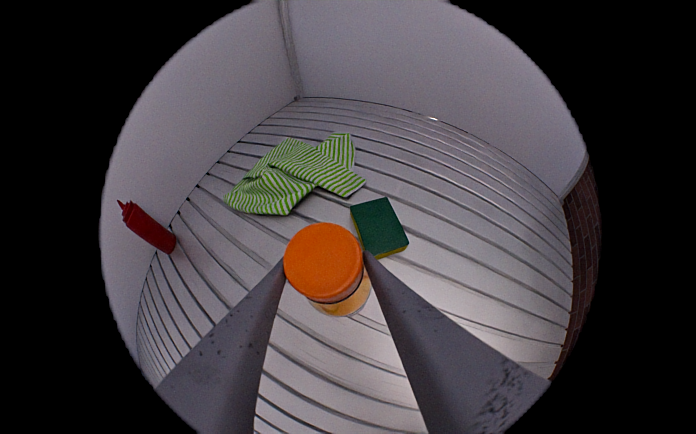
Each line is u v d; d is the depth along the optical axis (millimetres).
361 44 286
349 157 326
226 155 392
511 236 235
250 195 293
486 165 322
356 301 116
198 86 189
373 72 367
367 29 230
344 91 469
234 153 409
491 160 333
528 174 319
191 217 296
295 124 421
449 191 284
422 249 238
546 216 252
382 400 153
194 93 194
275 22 193
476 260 228
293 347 186
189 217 297
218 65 192
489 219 258
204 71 170
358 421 134
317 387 159
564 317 122
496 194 281
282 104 495
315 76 440
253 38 201
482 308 189
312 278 78
